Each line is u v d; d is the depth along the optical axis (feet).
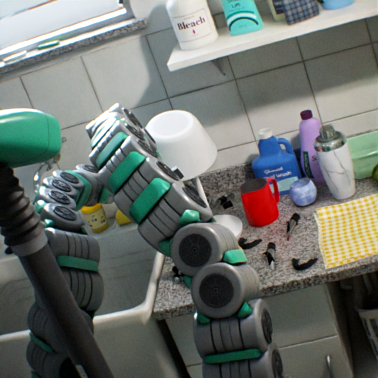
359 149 7.257
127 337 6.360
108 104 7.446
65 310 4.011
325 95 7.201
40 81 7.397
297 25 6.244
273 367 4.167
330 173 6.623
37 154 3.697
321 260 6.016
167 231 4.319
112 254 7.816
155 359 6.455
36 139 3.624
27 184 7.933
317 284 5.896
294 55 7.053
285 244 6.413
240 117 7.385
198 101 7.350
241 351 4.130
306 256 6.141
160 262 6.873
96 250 5.091
